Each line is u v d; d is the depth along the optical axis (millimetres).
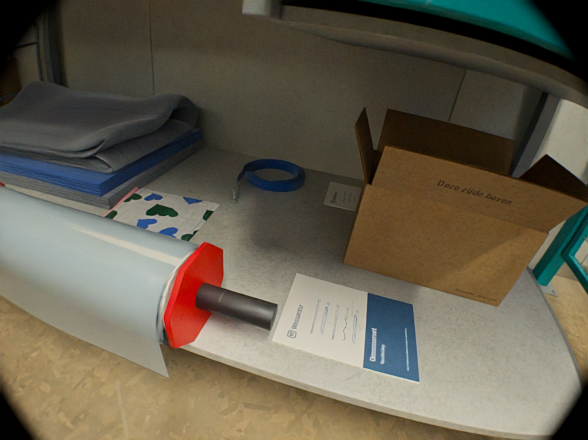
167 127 815
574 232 774
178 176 789
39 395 447
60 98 817
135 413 464
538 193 353
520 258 452
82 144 586
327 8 326
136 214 611
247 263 532
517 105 742
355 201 789
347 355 396
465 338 446
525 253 445
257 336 408
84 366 514
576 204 341
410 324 455
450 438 487
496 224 437
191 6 824
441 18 242
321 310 458
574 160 762
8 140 611
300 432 480
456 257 488
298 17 183
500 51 162
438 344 432
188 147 900
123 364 534
